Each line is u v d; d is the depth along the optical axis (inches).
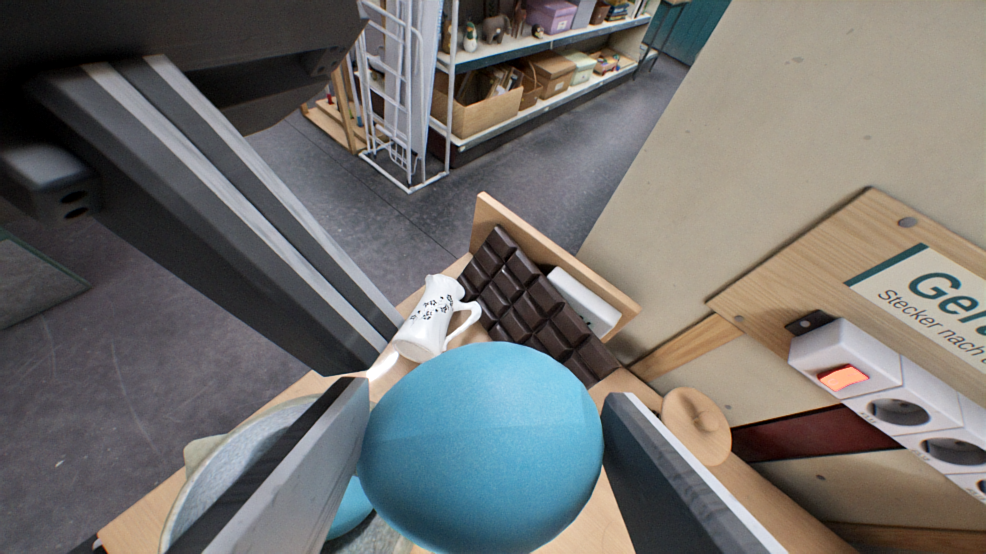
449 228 70.03
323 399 2.85
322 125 78.67
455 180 79.38
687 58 175.65
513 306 18.79
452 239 68.46
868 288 11.30
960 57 7.56
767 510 17.92
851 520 18.52
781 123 10.32
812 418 16.10
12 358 40.58
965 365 10.83
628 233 16.43
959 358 10.83
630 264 17.52
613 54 136.56
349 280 2.56
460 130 75.09
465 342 19.59
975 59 7.44
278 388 45.64
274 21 2.28
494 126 83.59
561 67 95.37
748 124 10.86
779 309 13.73
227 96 2.83
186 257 2.12
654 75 156.18
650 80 150.88
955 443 11.58
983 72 7.48
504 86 81.69
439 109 75.23
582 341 16.43
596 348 15.68
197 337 46.95
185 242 1.97
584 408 3.10
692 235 14.40
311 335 2.34
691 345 17.97
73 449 37.19
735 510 2.09
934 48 7.71
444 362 3.37
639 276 17.63
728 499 2.18
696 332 17.22
